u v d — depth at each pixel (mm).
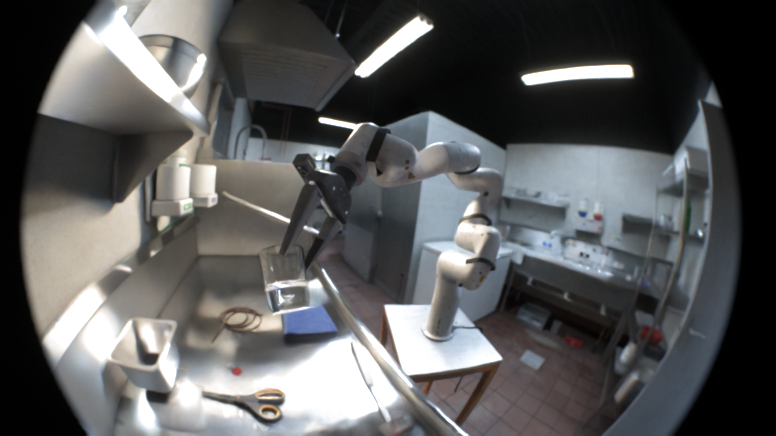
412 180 550
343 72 1145
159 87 131
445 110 4124
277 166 1105
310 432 263
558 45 1592
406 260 2393
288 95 1484
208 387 277
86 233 136
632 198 1318
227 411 242
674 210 729
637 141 1143
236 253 1066
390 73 3740
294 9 760
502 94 2900
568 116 1985
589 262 1764
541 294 2425
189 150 755
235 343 451
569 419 656
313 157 5128
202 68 262
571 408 745
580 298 1893
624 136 1302
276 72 1079
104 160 180
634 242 1292
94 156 141
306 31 847
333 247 4599
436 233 2445
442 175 2322
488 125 3241
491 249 554
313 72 1136
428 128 2101
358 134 407
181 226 688
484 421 887
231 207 1011
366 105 5751
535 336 1794
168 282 533
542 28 1422
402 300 2431
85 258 127
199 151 865
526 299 2629
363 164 392
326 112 5276
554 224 2333
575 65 1006
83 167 110
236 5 577
